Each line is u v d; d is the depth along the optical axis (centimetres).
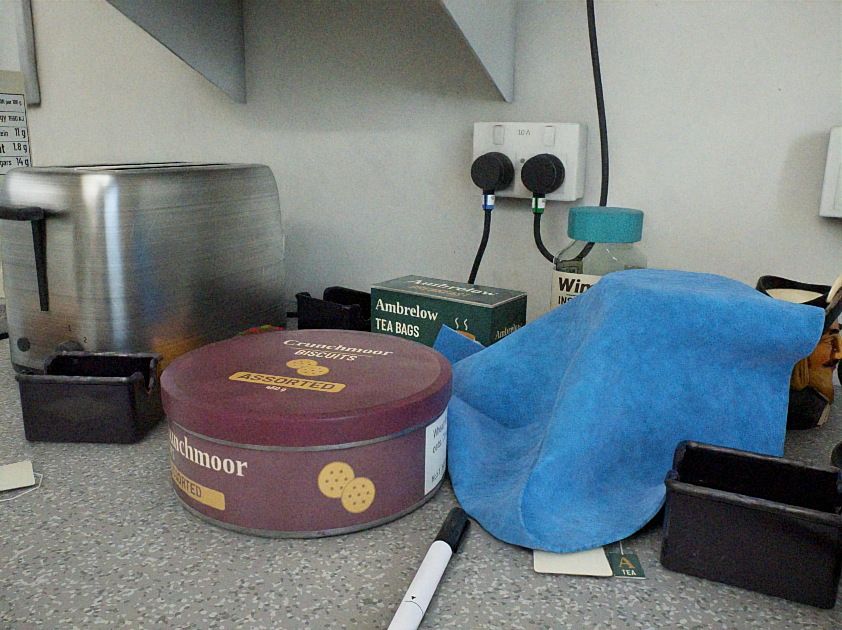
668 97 72.3
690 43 70.4
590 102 76.1
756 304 47.1
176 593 37.0
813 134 67.0
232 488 41.8
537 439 52.0
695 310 47.1
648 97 73.2
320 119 92.7
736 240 71.9
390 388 44.9
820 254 68.7
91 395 53.2
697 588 38.2
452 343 68.4
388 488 43.1
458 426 51.8
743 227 71.4
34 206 60.0
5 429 56.5
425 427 44.7
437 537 40.4
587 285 66.0
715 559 38.3
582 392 46.6
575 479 45.6
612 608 36.4
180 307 66.5
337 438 40.6
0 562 39.3
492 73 74.5
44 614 35.2
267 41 94.2
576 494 45.5
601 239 64.8
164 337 65.3
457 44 81.8
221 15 91.9
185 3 86.8
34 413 53.7
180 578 38.2
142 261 62.5
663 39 71.5
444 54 82.8
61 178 60.9
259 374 47.0
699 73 70.5
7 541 41.3
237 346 53.0
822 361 57.6
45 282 62.7
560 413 46.5
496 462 51.0
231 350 52.0
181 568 39.1
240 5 94.5
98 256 60.6
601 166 76.9
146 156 109.0
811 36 65.5
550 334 56.3
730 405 49.5
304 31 91.2
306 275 98.9
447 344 68.7
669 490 38.8
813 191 67.9
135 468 50.4
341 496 41.8
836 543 35.6
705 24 69.4
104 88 110.4
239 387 44.6
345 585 37.9
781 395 49.9
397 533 42.9
